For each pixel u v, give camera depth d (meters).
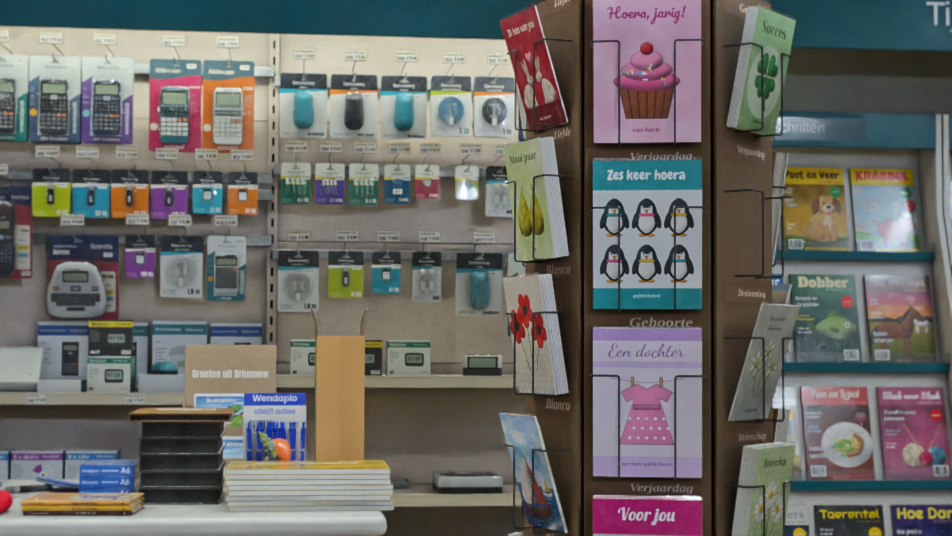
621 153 2.304
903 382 4.881
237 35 4.867
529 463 2.361
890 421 4.827
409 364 4.604
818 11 4.637
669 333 2.234
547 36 2.422
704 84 2.295
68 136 4.599
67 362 4.665
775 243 2.478
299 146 4.578
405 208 4.898
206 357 3.495
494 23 4.530
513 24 2.406
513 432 2.384
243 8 4.453
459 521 4.871
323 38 4.896
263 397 3.288
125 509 2.762
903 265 5.017
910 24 4.666
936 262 4.988
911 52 5.175
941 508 4.745
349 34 4.483
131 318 4.791
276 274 4.825
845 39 4.642
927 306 4.973
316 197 4.673
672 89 2.264
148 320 4.796
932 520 4.733
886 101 5.158
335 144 4.590
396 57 4.622
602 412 2.252
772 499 2.322
